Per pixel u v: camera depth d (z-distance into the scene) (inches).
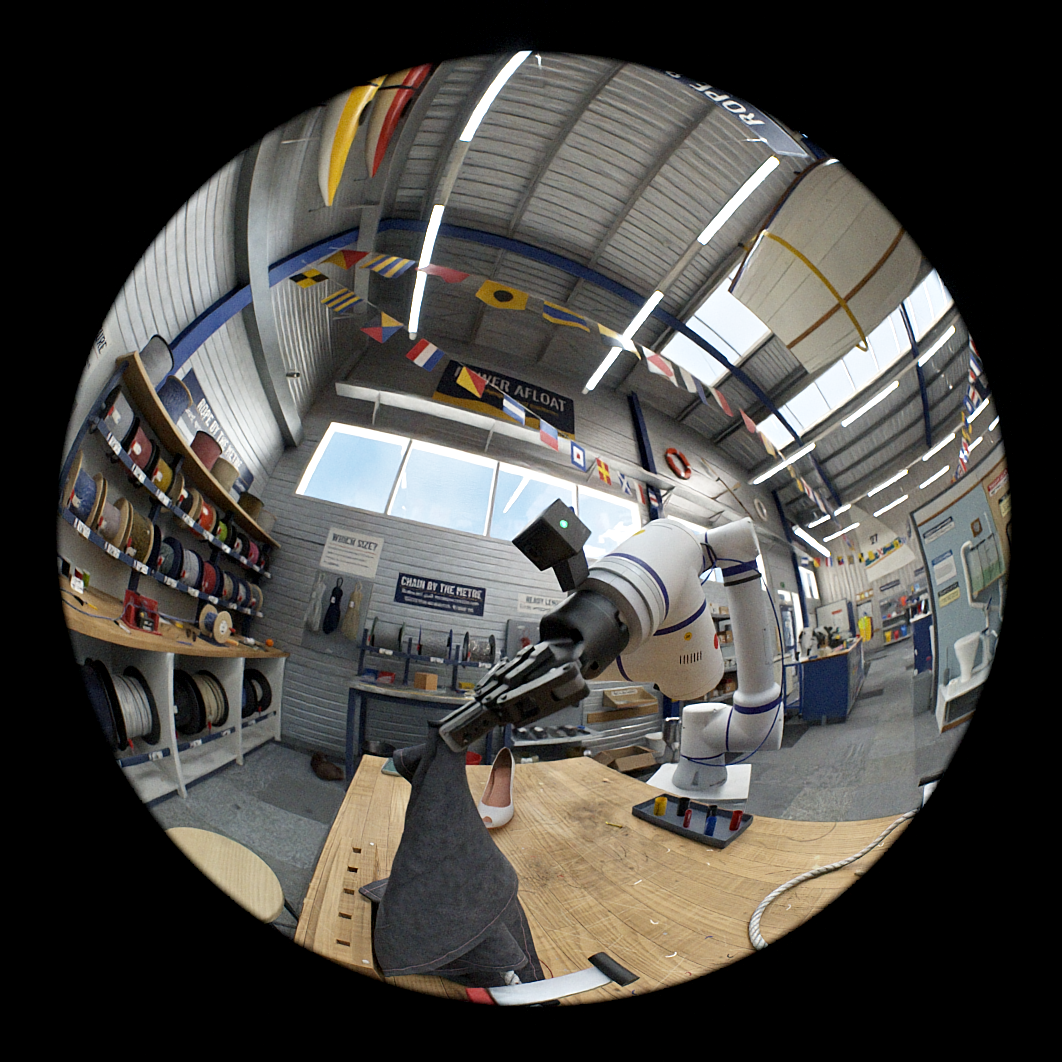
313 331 82.62
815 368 54.92
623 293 127.74
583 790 21.10
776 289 41.03
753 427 112.44
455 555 112.69
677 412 237.53
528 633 108.51
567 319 72.15
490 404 150.23
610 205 83.02
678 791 22.39
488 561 117.24
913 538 133.85
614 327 162.29
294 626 76.46
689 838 9.86
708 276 113.98
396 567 101.32
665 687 12.33
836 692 66.99
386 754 57.47
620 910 4.46
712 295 124.42
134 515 15.10
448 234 91.34
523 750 87.99
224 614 39.89
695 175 49.84
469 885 3.26
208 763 18.01
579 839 12.35
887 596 168.46
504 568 118.78
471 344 171.62
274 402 73.80
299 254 41.52
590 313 153.53
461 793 5.42
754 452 259.68
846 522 255.08
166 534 30.07
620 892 6.01
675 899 4.26
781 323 47.74
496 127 35.55
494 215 91.05
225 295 26.23
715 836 9.01
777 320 48.06
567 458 159.01
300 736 60.65
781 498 310.78
